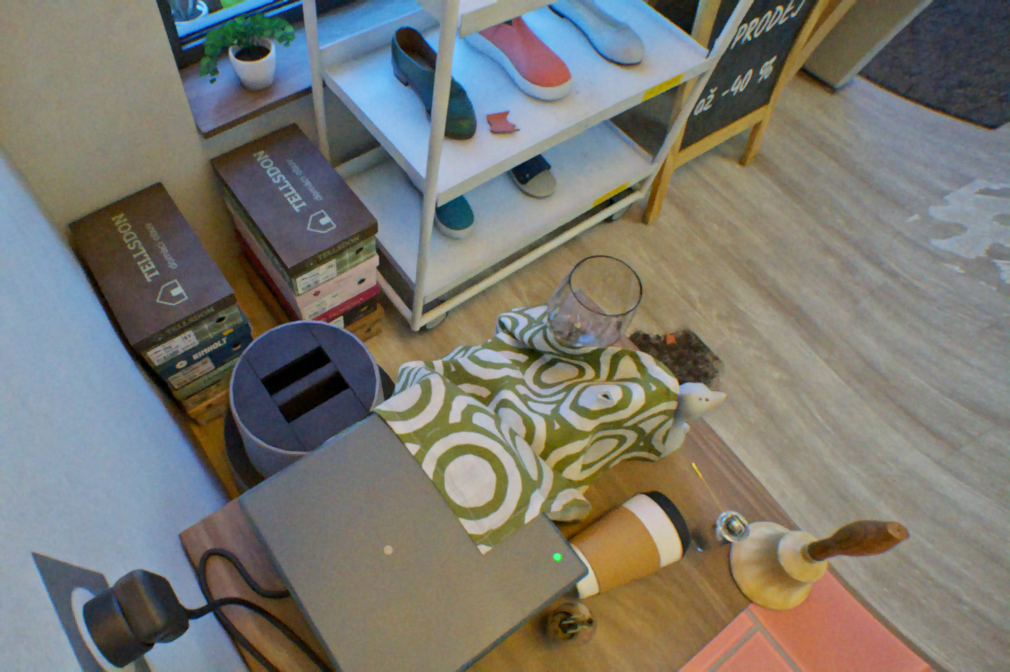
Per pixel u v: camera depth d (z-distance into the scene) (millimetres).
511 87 1146
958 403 1503
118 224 1131
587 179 1472
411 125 1095
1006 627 1287
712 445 590
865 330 1592
